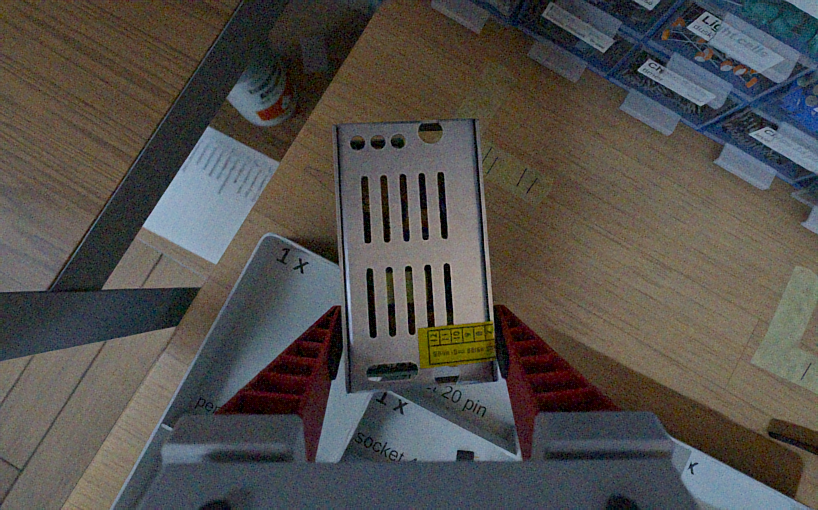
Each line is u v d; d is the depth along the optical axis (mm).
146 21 258
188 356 262
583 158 280
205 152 653
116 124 252
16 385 1110
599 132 282
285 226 270
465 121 174
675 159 282
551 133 281
